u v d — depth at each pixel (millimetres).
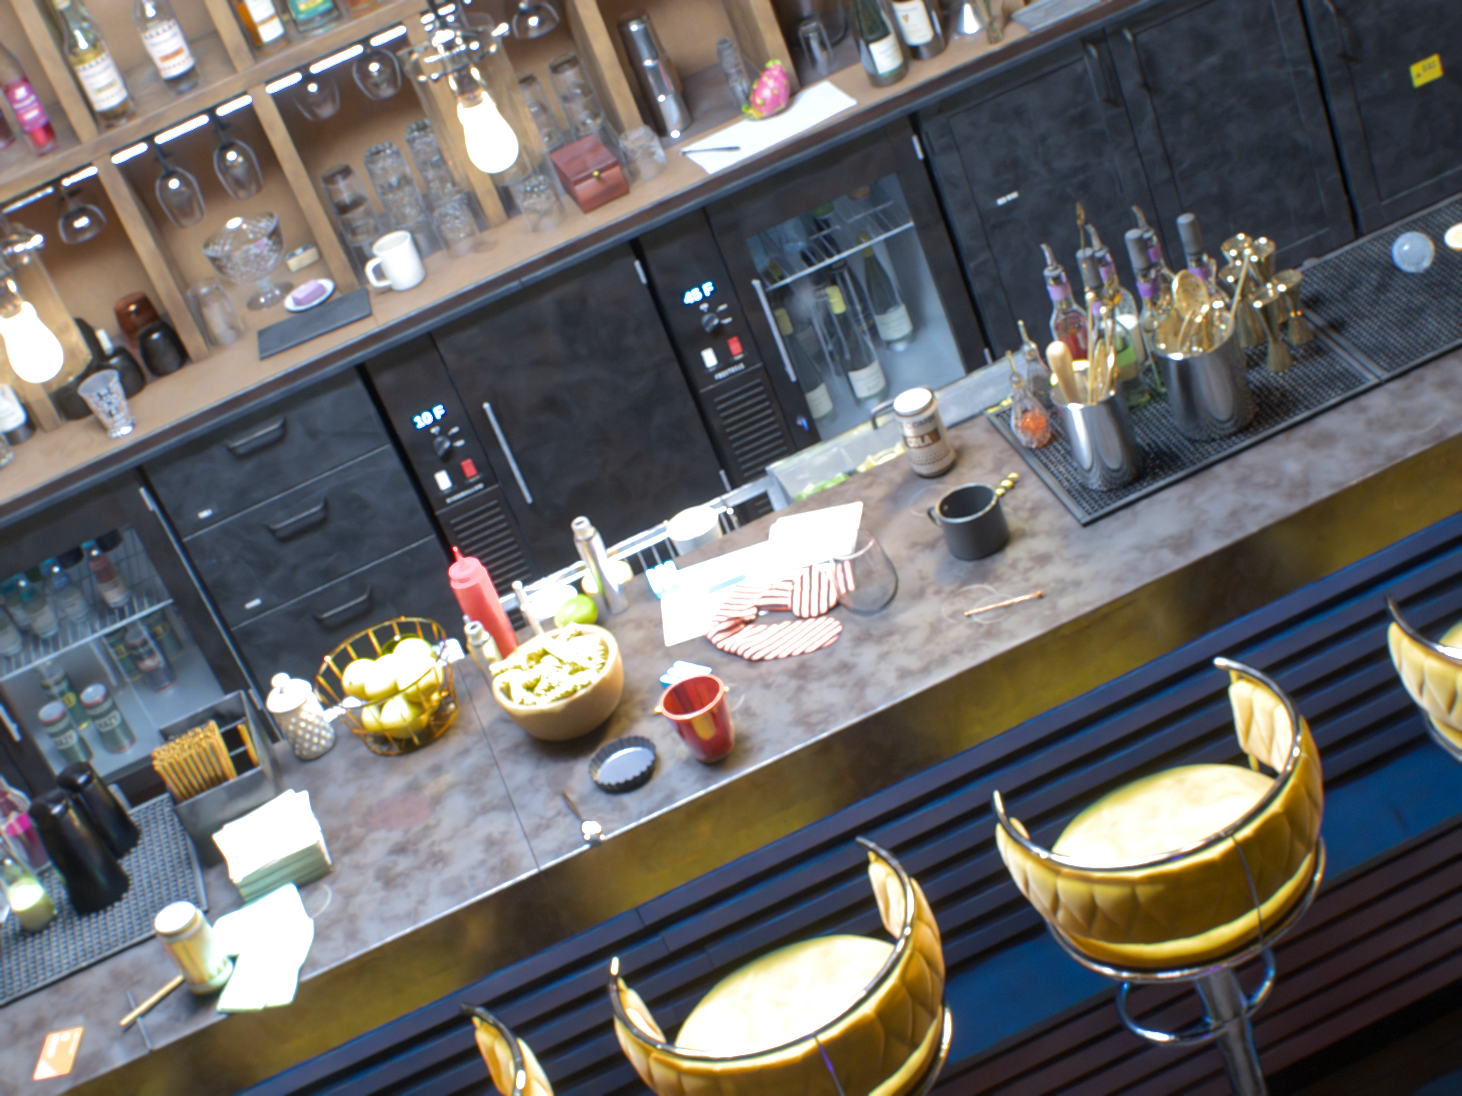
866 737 3574
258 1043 3517
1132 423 3769
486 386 5591
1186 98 5764
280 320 5634
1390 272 4008
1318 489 3634
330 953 3520
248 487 5538
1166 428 3862
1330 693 4005
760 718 3632
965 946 4022
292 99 5743
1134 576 3613
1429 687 3491
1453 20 5866
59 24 5521
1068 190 5783
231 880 3729
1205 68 5744
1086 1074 4006
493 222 5646
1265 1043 4071
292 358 5462
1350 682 4007
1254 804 3570
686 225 5570
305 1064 3773
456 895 3534
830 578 3842
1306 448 3721
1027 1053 3934
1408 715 4089
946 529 3757
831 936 3650
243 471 5519
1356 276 4025
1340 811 4059
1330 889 3977
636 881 3573
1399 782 4067
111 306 5835
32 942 3754
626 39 5617
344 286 5615
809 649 3717
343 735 3935
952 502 3806
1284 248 6005
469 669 3968
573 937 3811
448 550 6401
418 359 5532
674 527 4092
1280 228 5982
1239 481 3710
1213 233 5937
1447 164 6033
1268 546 3624
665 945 3860
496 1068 3495
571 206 5612
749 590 3886
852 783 3602
